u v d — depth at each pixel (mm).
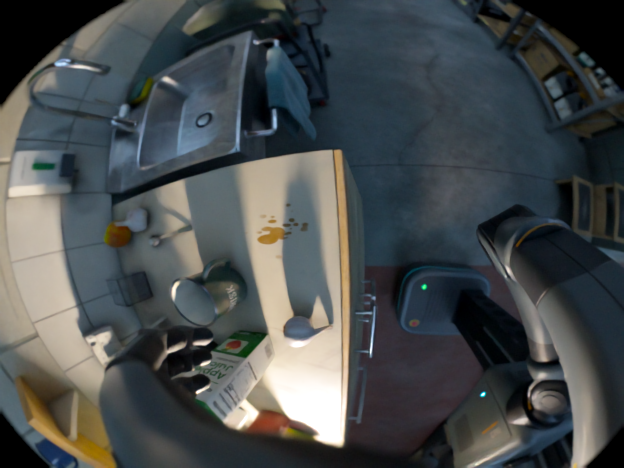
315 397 375
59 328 218
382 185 1045
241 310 345
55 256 233
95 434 160
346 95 920
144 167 373
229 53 264
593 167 515
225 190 293
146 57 240
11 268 119
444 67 682
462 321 793
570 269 66
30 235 165
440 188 973
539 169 746
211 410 173
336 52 803
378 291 1206
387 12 505
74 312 270
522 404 154
